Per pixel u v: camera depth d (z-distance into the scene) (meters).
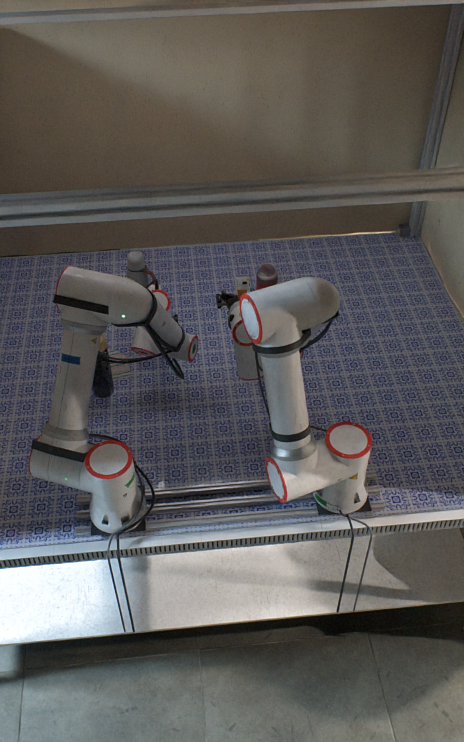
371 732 2.345
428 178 1.240
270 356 1.646
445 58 2.354
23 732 2.356
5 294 2.611
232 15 2.239
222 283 2.642
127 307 1.730
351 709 2.396
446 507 1.954
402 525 1.929
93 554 1.887
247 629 2.593
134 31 2.245
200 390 2.267
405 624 2.600
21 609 2.413
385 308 2.534
